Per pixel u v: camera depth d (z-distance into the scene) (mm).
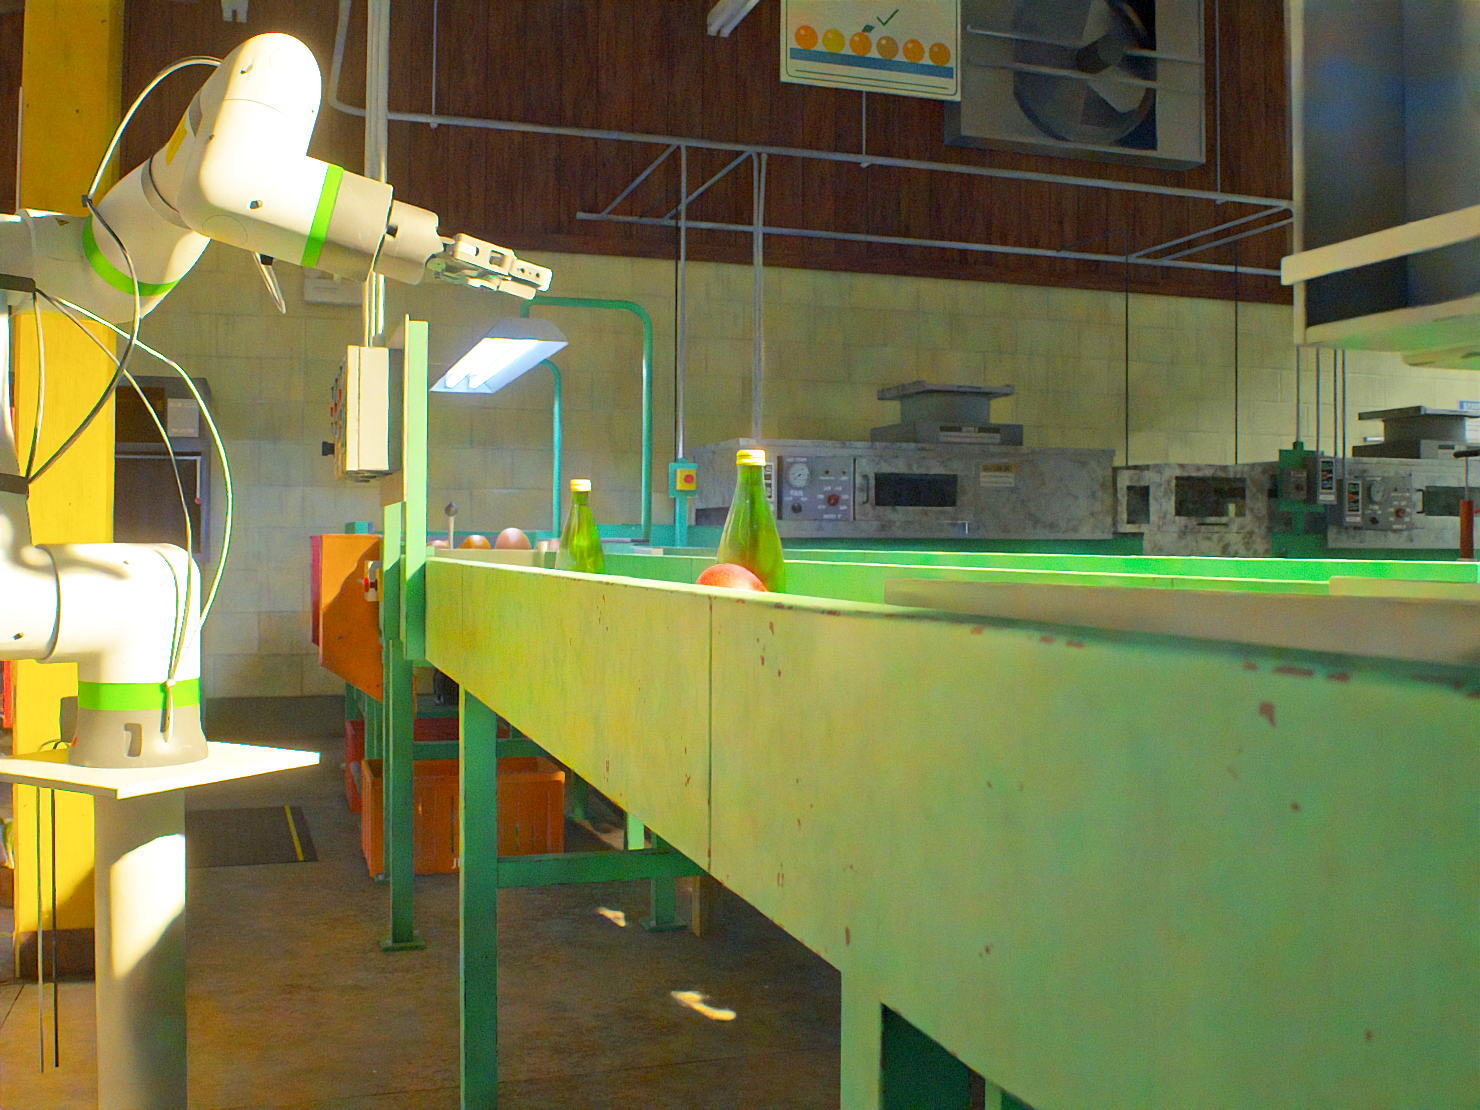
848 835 710
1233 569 1433
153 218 1555
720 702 911
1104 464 6488
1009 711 557
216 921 3534
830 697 734
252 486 6797
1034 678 539
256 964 3179
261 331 6811
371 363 2618
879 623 676
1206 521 6709
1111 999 487
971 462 6250
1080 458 6445
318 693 6893
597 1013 2884
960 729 596
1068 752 516
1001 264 8113
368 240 1377
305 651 6874
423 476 2613
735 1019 2855
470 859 2102
